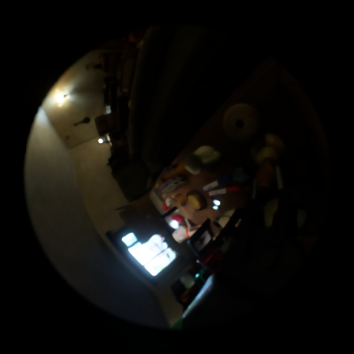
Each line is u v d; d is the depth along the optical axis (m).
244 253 0.052
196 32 0.061
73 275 0.453
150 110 0.298
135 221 1.065
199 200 0.388
